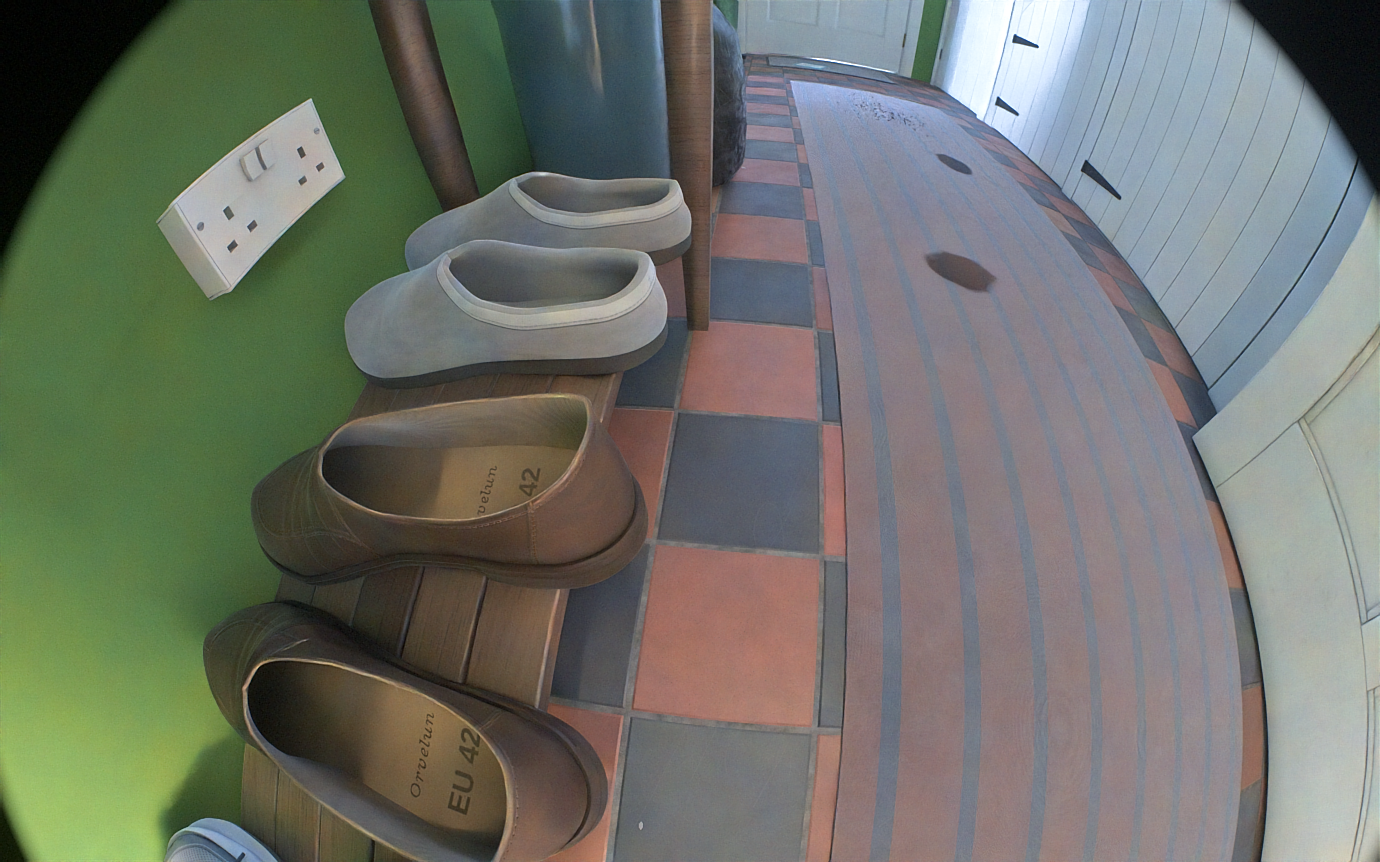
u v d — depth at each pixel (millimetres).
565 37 265
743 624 382
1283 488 275
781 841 307
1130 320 595
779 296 557
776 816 316
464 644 209
